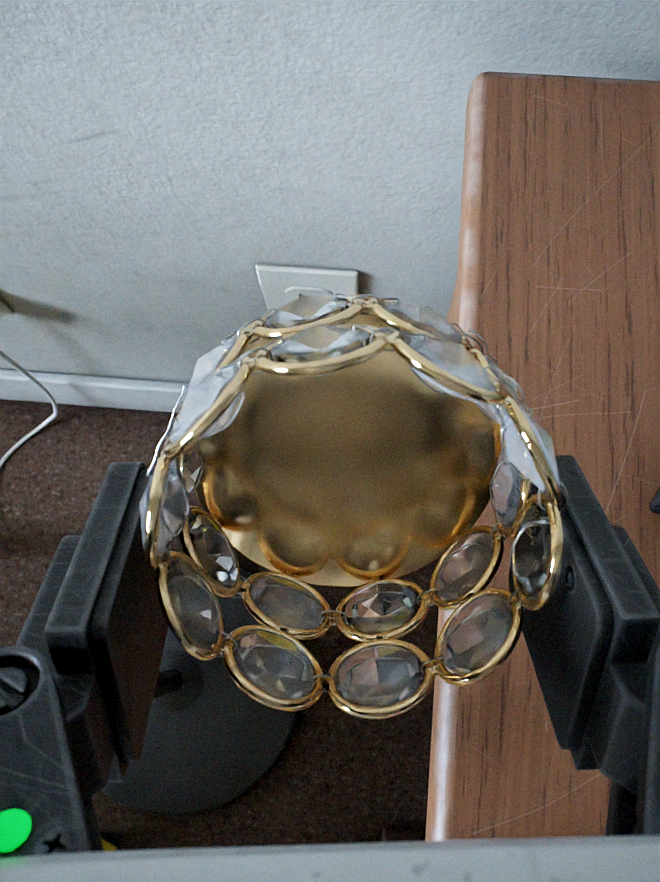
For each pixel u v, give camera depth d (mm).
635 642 95
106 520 109
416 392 132
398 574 147
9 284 567
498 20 283
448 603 131
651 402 233
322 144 367
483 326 241
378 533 143
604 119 259
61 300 589
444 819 207
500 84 264
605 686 99
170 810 728
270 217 439
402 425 134
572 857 64
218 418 94
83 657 94
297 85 328
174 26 301
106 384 769
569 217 250
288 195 414
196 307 578
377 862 63
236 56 314
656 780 77
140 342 666
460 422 134
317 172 391
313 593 144
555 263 246
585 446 230
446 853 64
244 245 475
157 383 766
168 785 732
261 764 735
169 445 100
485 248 248
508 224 250
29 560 812
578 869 63
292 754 754
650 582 110
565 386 235
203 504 140
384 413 133
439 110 336
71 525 820
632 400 233
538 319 241
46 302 595
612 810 98
